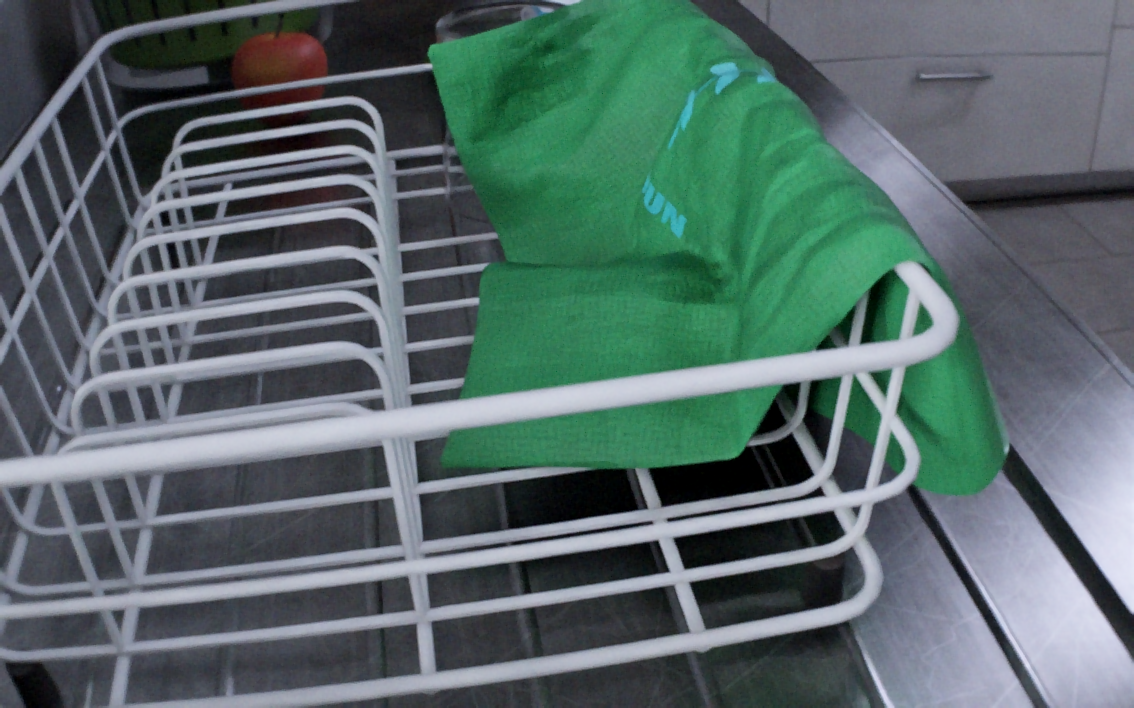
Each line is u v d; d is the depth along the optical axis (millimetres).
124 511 395
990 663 321
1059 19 2300
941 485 318
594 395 243
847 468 405
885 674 321
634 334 390
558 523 350
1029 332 467
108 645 309
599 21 499
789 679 323
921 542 369
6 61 724
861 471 403
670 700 318
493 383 386
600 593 324
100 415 451
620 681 326
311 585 263
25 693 305
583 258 476
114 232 604
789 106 370
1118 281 2293
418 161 661
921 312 295
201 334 503
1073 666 316
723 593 355
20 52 755
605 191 477
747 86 394
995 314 480
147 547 350
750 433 341
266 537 384
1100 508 368
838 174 327
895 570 359
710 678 322
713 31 449
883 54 2289
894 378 299
